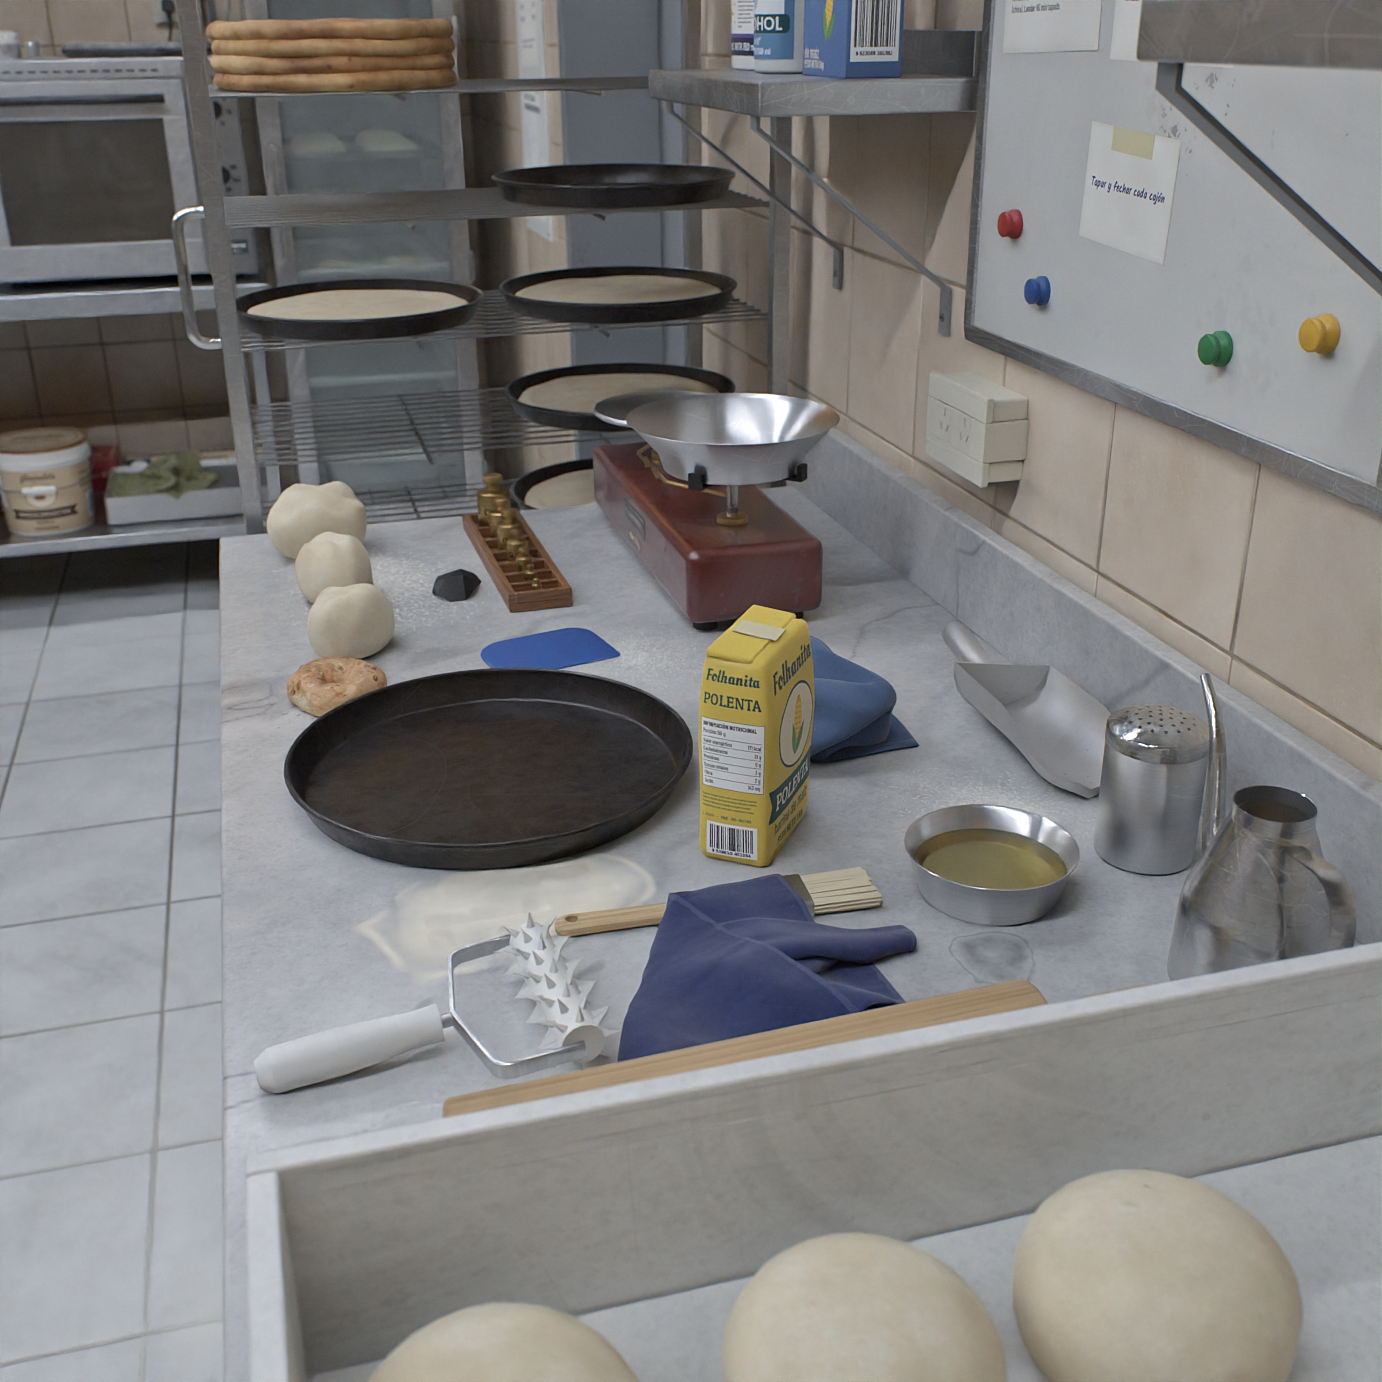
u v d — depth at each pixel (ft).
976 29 4.641
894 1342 1.910
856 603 5.124
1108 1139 2.446
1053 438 4.484
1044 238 4.344
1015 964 3.163
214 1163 6.935
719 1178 2.249
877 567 5.458
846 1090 2.251
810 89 4.497
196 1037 7.799
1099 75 3.971
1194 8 2.327
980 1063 2.304
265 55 5.632
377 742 4.161
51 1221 6.607
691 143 7.143
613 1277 2.268
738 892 3.343
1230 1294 1.997
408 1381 1.871
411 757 4.074
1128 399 3.998
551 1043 2.799
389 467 13.975
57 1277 6.312
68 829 9.827
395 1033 2.839
